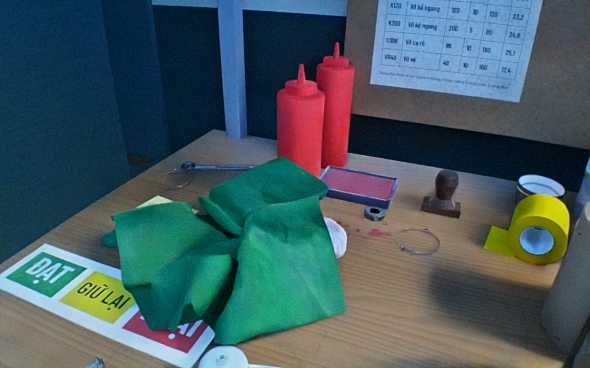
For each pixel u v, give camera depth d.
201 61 0.776
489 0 0.520
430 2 0.547
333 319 0.381
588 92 0.523
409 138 0.698
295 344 0.355
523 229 0.447
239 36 0.683
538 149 0.631
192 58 0.780
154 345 0.347
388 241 0.491
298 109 0.458
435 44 0.568
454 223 0.529
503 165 0.661
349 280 0.429
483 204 0.574
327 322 0.378
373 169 0.663
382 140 0.716
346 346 0.355
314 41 0.683
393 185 0.594
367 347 0.354
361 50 0.608
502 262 0.461
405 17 0.566
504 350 0.352
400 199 0.580
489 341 0.361
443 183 0.523
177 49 0.783
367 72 0.619
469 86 0.576
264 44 0.716
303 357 0.344
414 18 0.563
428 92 0.600
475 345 0.358
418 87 0.602
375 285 0.423
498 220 0.538
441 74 0.582
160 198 0.564
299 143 0.477
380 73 0.612
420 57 0.582
